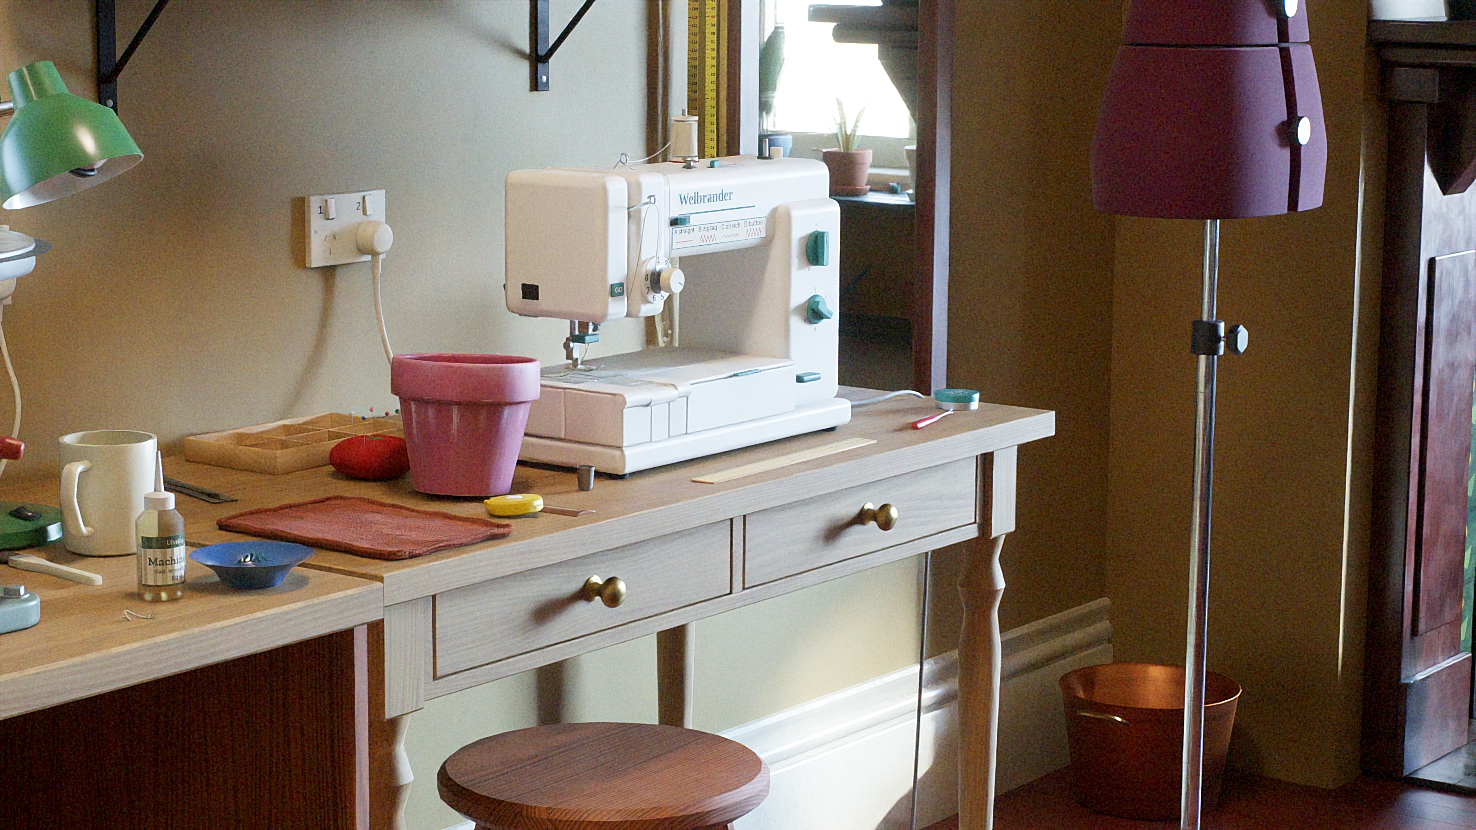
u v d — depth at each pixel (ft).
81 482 8.120
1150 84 11.467
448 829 11.318
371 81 10.574
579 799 9.012
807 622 13.168
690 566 9.469
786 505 9.866
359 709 7.956
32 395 9.475
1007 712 14.555
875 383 13.312
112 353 9.728
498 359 9.424
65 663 7.022
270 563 7.933
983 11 13.813
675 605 9.426
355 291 10.621
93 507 8.124
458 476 9.103
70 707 8.626
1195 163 11.390
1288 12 11.637
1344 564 14.546
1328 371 14.442
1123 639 15.317
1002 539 10.990
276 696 8.109
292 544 7.976
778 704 13.052
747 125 12.240
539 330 11.468
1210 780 14.228
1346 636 14.654
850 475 9.930
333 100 10.430
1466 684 15.327
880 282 13.258
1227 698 14.506
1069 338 14.779
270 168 10.218
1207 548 12.162
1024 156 14.247
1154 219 14.900
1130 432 15.137
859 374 13.200
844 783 13.440
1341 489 14.481
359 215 10.554
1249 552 14.822
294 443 9.812
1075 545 15.048
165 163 9.827
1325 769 14.725
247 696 8.177
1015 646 14.616
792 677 13.118
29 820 8.802
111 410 9.750
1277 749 14.870
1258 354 14.654
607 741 9.665
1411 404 14.526
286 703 8.089
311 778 8.068
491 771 9.303
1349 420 14.417
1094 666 14.768
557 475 9.614
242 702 8.192
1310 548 14.620
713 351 10.396
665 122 11.967
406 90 10.725
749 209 10.059
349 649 7.919
